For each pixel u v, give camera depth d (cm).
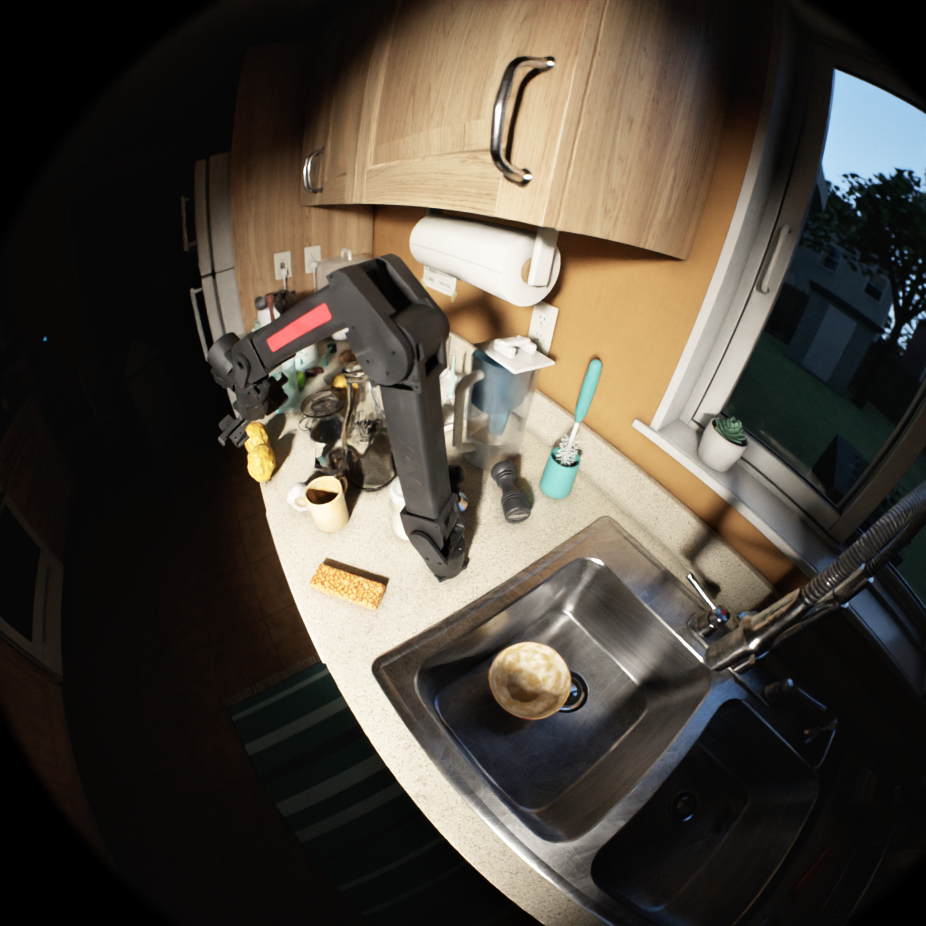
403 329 27.4
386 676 41.0
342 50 32.8
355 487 64.1
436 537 45.7
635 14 9.5
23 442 53.5
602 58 13.9
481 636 53.0
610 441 70.3
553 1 9.5
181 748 64.5
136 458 156.1
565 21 11.0
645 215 31.3
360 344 27.8
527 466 76.0
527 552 60.3
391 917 43.3
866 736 30.6
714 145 27.7
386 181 41.0
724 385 55.8
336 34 30.5
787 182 29.3
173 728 68.6
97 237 157.0
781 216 33.6
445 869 64.0
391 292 31.7
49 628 47.6
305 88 53.3
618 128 20.8
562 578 62.4
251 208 77.8
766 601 49.6
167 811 39.5
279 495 59.1
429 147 31.6
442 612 49.9
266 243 91.7
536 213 25.3
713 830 36.6
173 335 192.6
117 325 220.0
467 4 13.1
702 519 58.8
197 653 96.4
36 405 67.0
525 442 81.8
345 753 89.8
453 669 55.3
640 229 32.6
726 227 35.5
